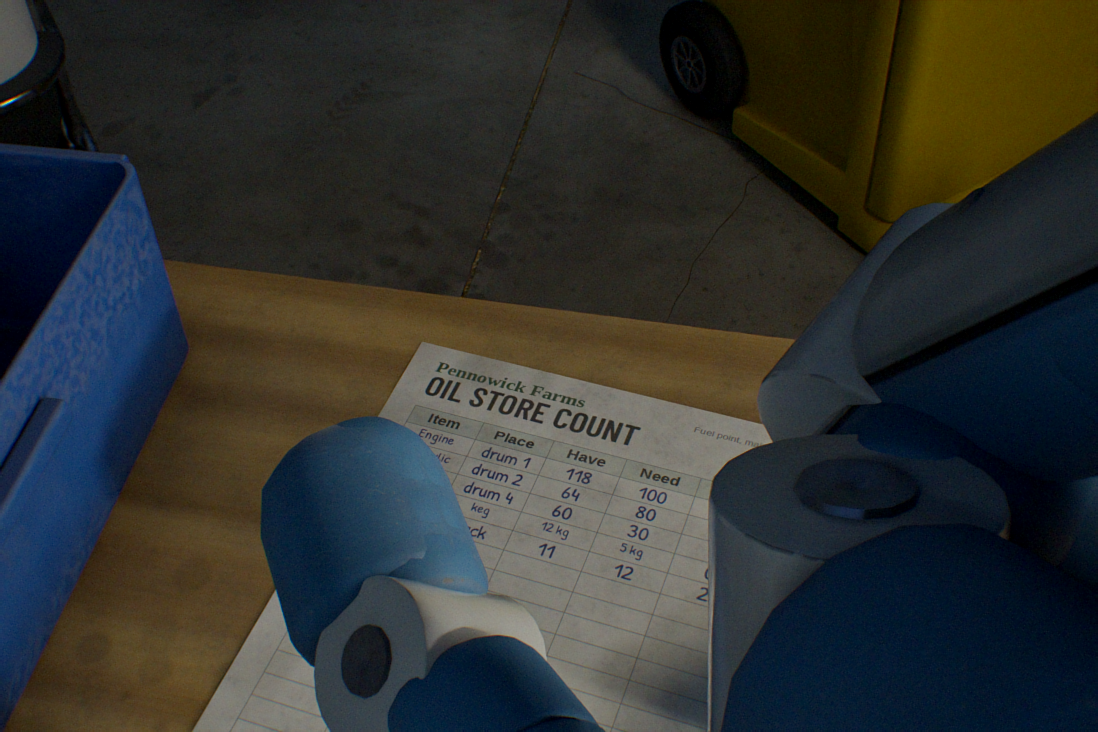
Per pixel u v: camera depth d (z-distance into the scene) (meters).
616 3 2.620
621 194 2.219
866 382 0.087
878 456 0.078
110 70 2.497
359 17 2.604
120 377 0.613
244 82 2.462
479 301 0.717
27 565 0.547
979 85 1.917
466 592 0.132
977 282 0.074
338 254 2.131
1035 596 0.060
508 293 2.062
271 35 2.567
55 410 0.537
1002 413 0.076
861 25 1.908
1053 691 0.054
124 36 2.575
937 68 1.837
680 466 0.636
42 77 1.897
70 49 2.548
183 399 0.672
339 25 2.586
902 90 1.867
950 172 2.012
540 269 2.098
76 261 0.564
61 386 0.559
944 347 0.078
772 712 0.062
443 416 0.660
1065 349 0.069
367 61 2.501
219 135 2.353
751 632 0.072
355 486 0.134
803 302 2.035
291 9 2.629
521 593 0.588
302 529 0.134
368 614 0.127
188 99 2.429
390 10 2.619
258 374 0.683
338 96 2.426
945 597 0.060
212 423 0.661
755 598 0.071
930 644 0.058
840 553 0.065
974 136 1.989
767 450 0.080
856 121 1.980
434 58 2.503
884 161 1.963
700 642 0.570
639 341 0.694
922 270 0.080
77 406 0.575
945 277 0.077
